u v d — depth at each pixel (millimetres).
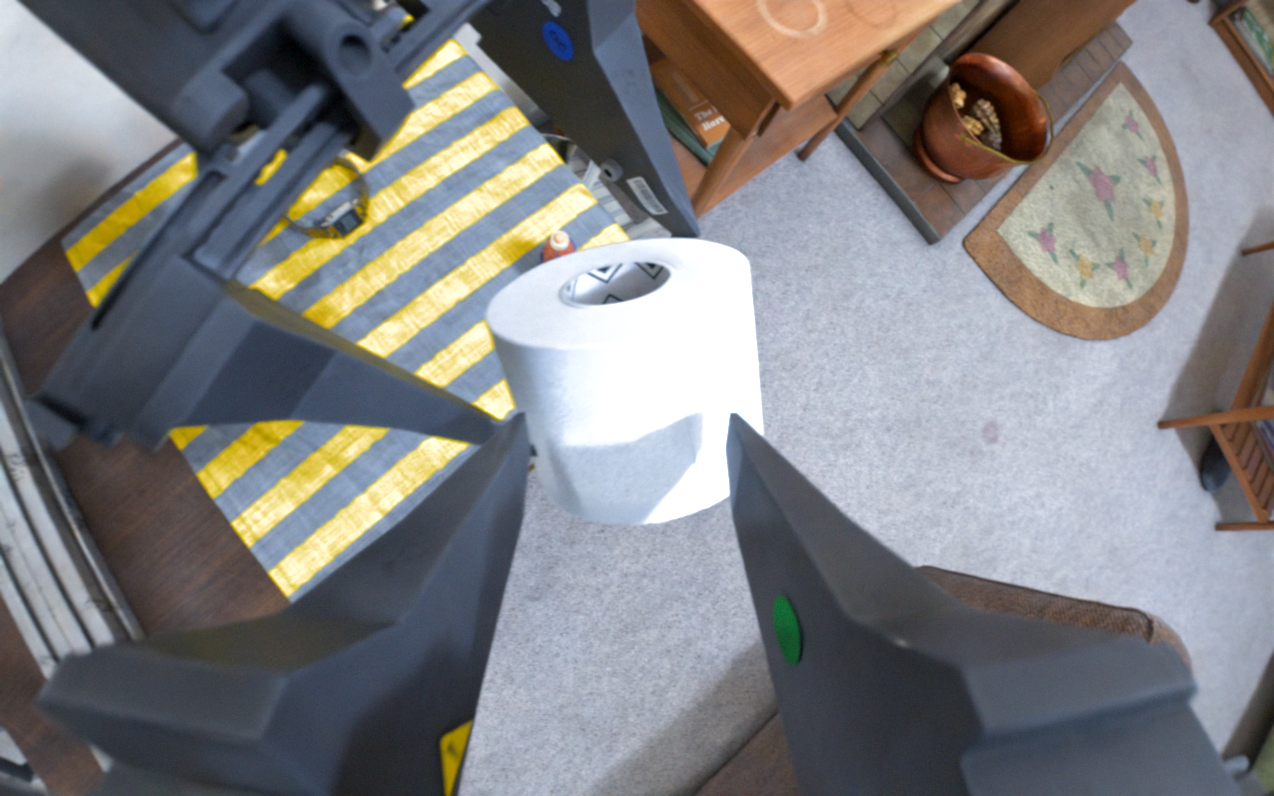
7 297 389
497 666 936
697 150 943
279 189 100
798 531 82
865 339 1181
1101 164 1438
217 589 398
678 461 127
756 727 1004
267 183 98
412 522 80
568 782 923
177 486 404
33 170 412
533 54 135
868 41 567
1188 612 1271
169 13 70
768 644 96
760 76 541
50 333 396
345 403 105
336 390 103
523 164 506
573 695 952
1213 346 1447
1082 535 1224
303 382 97
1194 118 1637
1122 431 1302
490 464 96
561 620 971
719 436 129
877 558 76
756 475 97
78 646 331
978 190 1264
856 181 1245
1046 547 1197
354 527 429
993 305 1270
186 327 80
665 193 146
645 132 135
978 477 1186
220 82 72
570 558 992
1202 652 1265
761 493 95
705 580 1033
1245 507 1383
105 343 74
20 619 322
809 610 78
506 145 506
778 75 534
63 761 338
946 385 1205
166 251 79
